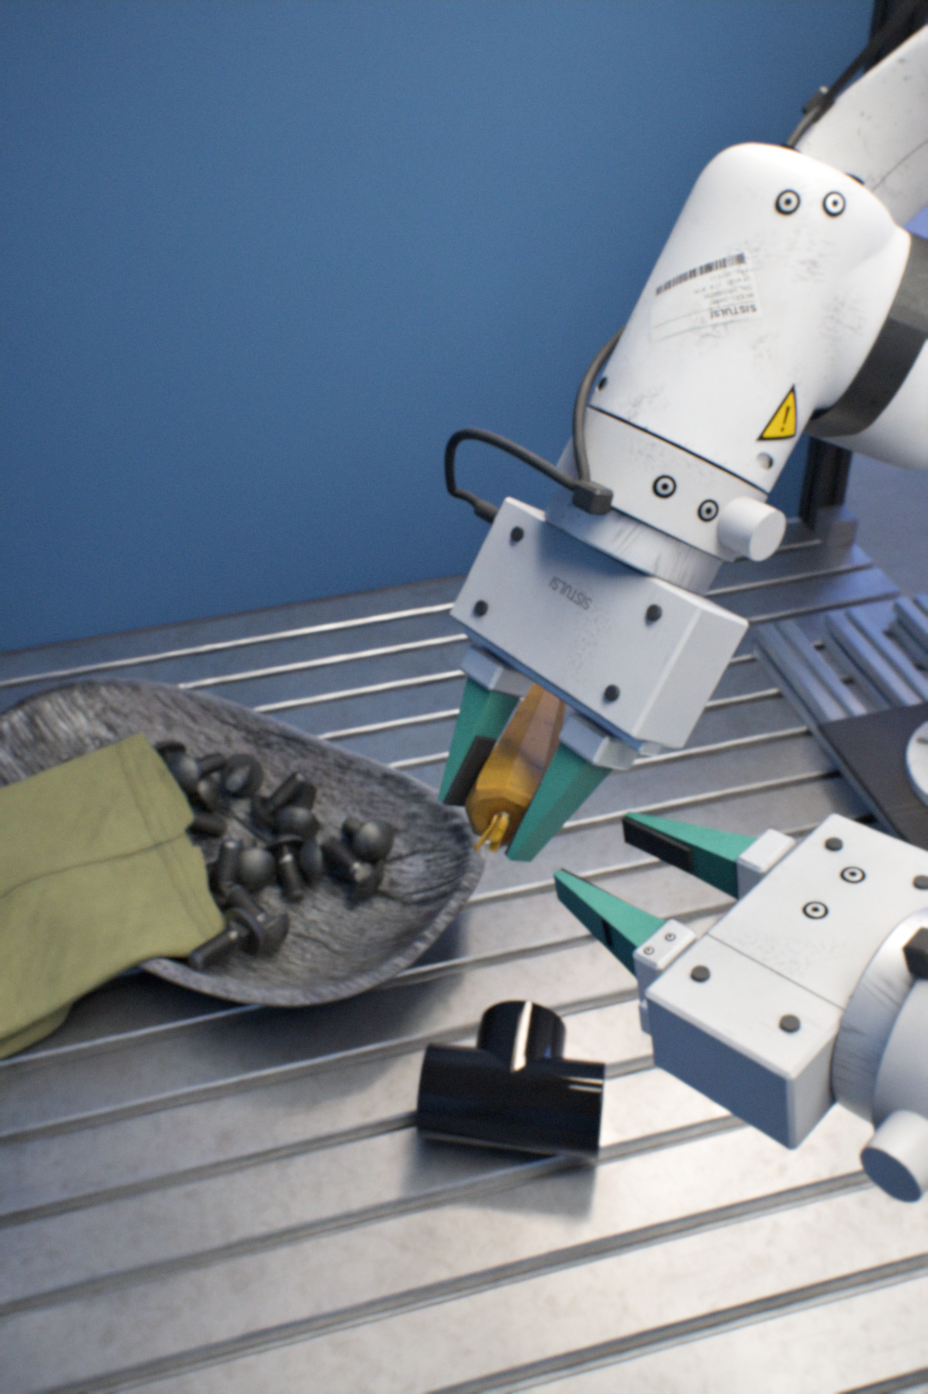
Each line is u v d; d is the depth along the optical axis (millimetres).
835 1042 362
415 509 1078
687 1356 586
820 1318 597
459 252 954
